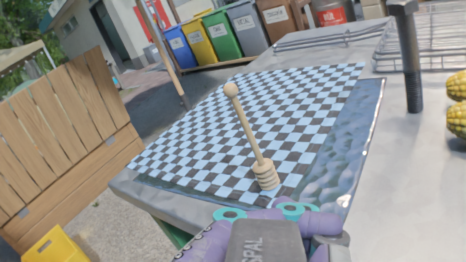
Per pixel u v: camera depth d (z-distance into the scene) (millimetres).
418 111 265
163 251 1252
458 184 175
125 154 2150
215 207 274
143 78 5496
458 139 210
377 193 208
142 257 1260
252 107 442
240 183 291
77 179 1854
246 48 3206
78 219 1783
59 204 1746
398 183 206
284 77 501
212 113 484
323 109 353
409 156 224
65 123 1710
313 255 103
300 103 391
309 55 556
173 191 326
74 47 8802
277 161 299
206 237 95
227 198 279
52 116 1623
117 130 2098
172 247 1256
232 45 3301
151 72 5719
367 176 228
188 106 2086
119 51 10428
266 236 50
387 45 442
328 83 411
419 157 217
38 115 1541
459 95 224
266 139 346
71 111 1730
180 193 317
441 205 169
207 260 85
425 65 342
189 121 494
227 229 103
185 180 336
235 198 273
